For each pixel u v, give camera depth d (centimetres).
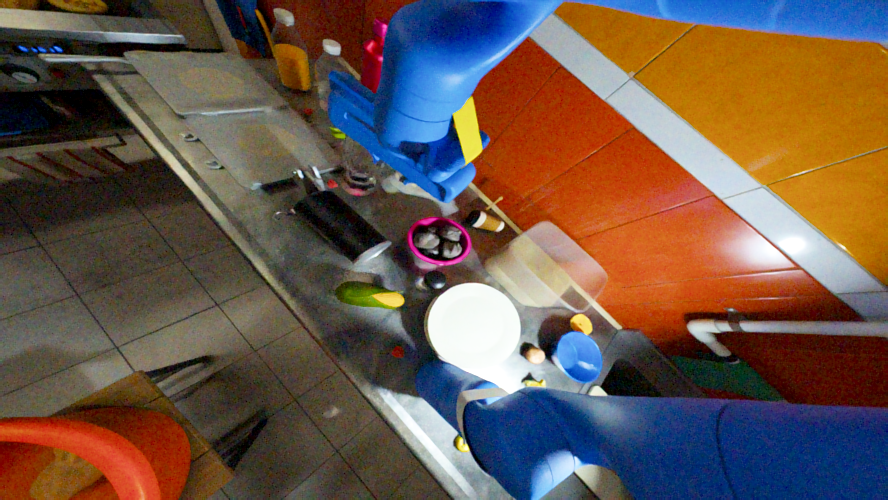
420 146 23.6
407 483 106.0
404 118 19.6
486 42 14.5
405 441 44.5
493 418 25.3
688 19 7.1
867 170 31.2
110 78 56.6
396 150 26.4
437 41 14.2
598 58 42.1
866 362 42.2
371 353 49.2
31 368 85.6
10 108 75.5
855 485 8.1
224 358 104.1
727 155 38.8
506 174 70.2
